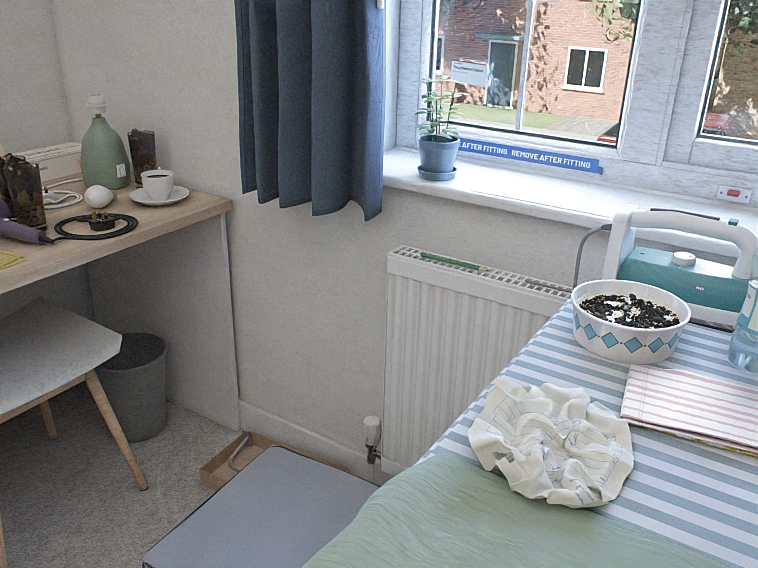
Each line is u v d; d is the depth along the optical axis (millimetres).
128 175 1925
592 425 720
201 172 1909
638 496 656
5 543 1732
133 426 2073
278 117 1570
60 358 1666
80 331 1770
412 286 1533
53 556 1699
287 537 1386
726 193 1398
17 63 1965
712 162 1411
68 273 2271
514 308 1415
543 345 915
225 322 2016
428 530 603
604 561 579
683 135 1423
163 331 2195
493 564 573
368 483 1541
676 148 1439
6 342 1734
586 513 631
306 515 1443
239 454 2063
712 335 952
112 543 1741
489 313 1456
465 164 1653
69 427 2165
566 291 1374
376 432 1777
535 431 707
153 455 2053
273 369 2027
